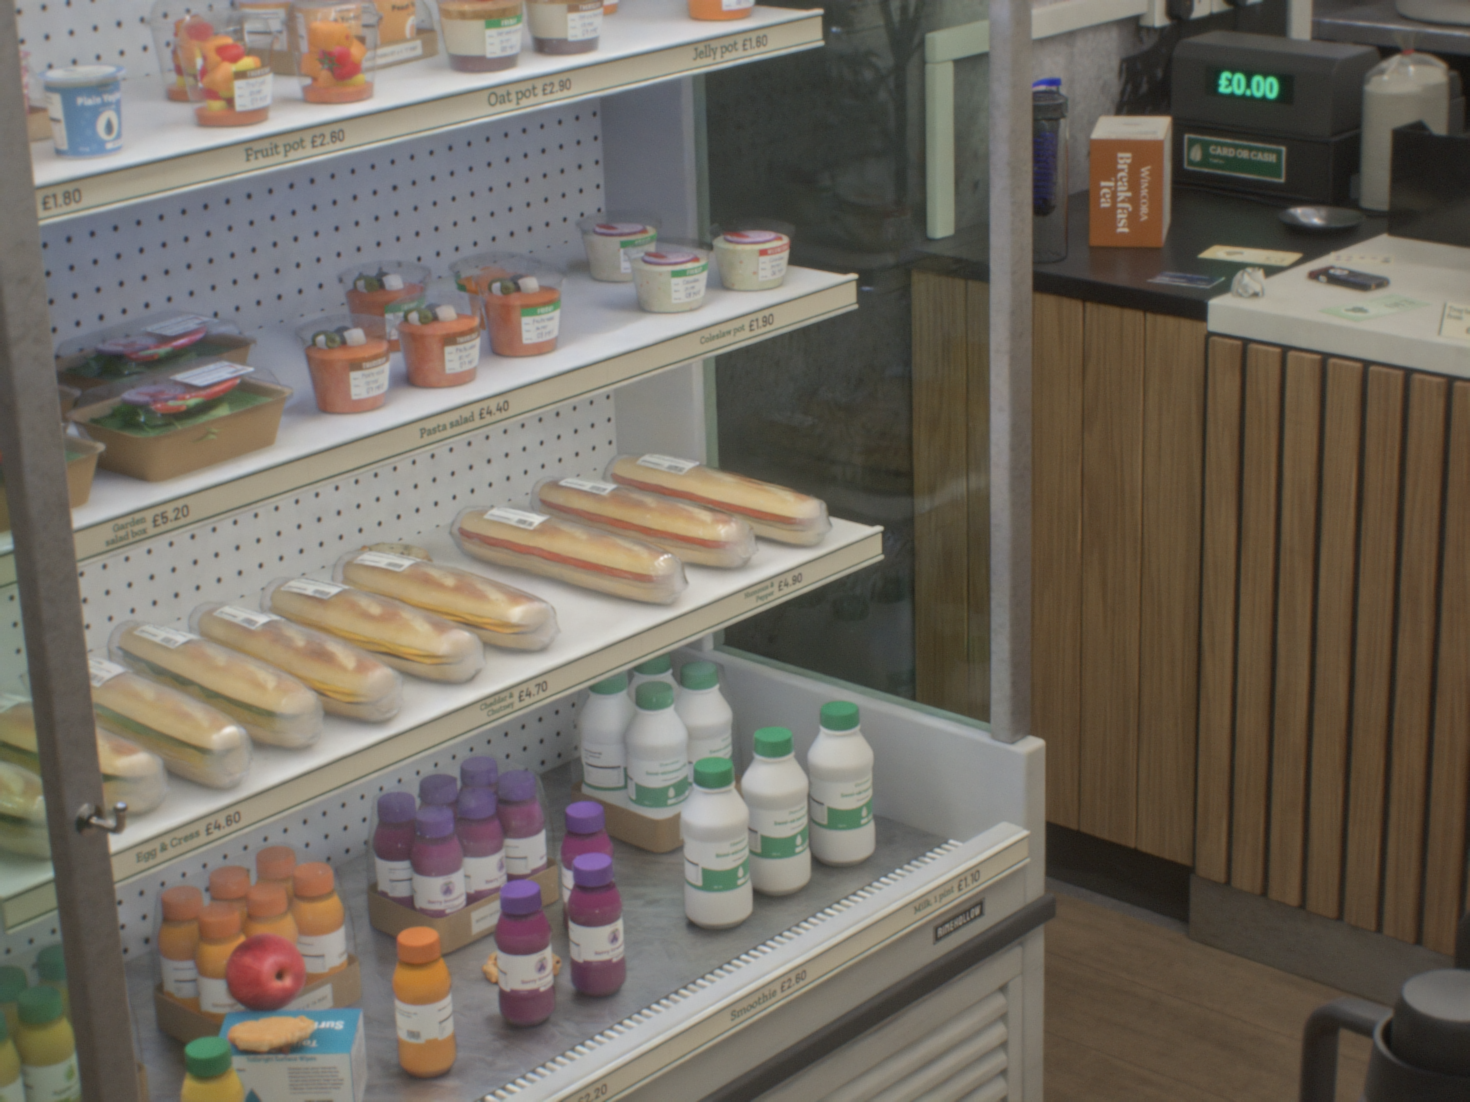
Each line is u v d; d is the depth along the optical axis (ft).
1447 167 12.699
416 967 9.031
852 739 10.340
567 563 9.911
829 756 10.327
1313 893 12.440
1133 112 14.275
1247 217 13.425
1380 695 11.930
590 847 9.860
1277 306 11.920
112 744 8.324
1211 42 13.952
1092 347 12.526
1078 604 12.977
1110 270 12.567
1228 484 12.155
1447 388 11.369
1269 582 12.152
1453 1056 4.697
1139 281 12.373
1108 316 12.423
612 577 9.810
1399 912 12.163
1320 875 12.389
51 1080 8.726
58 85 7.943
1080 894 13.480
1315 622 12.096
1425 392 11.396
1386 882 12.166
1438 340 11.371
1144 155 12.794
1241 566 12.224
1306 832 12.424
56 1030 8.707
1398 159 12.851
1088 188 14.116
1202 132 13.970
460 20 9.007
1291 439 11.880
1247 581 12.224
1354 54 13.574
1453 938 12.017
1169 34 14.374
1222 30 14.728
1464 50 17.936
